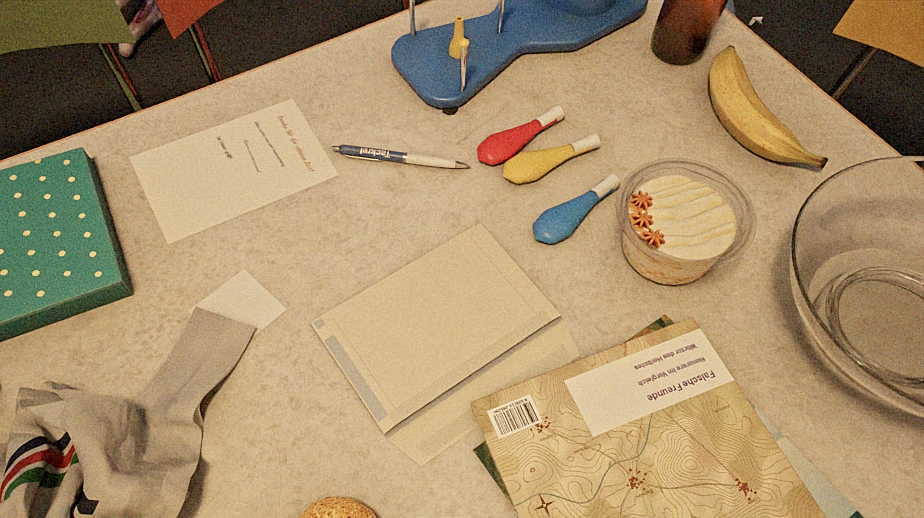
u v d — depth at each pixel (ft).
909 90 5.890
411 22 2.554
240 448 1.896
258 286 2.139
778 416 1.972
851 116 2.526
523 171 2.321
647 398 1.953
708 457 1.877
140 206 2.277
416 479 1.863
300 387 1.983
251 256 2.193
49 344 2.037
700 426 1.918
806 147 2.451
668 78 2.606
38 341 2.041
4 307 1.993
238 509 1.820
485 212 2.294
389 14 6.261
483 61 2.553
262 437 1.911
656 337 2.046
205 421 1.931
